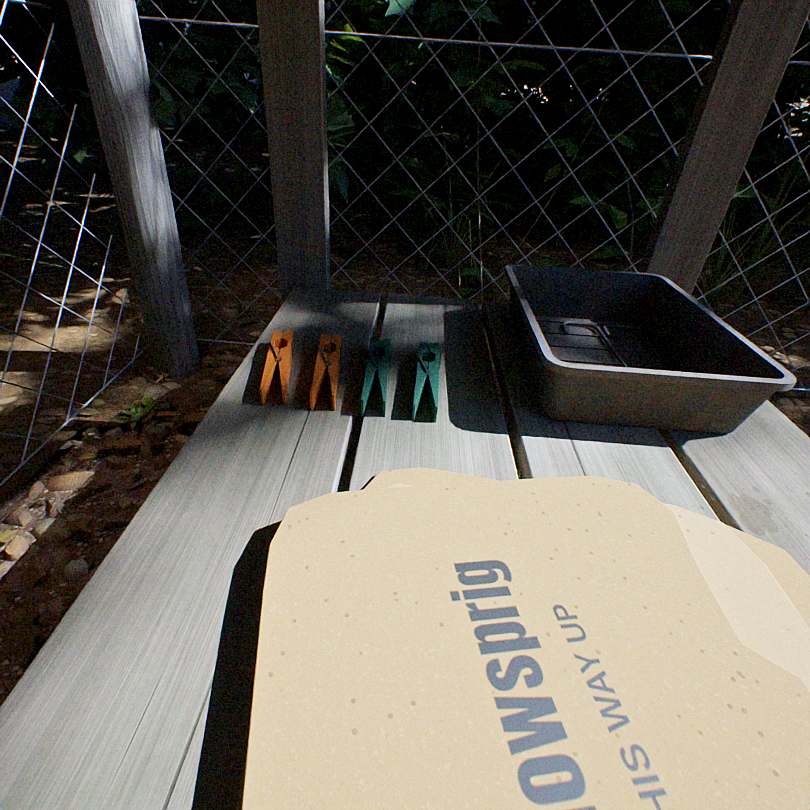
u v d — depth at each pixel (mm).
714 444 340
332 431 331
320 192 511
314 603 200
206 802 157
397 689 173
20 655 414
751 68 427
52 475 619
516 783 151
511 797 148
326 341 417
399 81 1757
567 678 179
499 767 154
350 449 663
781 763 159
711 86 438
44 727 173
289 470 295
